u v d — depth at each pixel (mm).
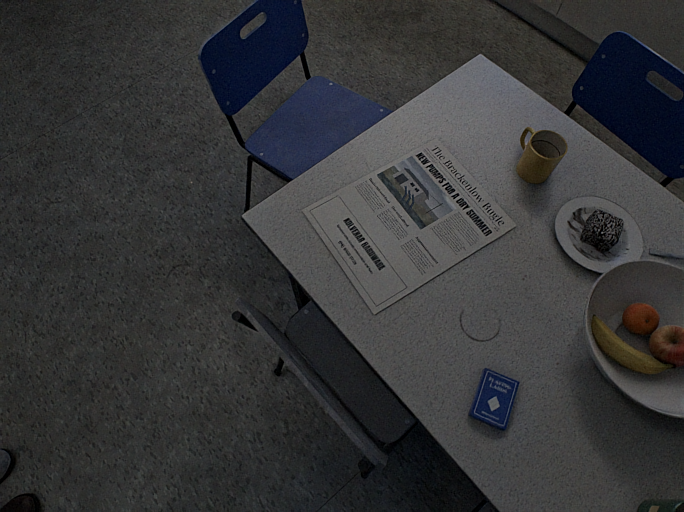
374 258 948
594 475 766
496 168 1052
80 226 1831
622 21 1919
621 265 838
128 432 1483
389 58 2239
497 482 764
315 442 1467
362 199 1013
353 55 2250
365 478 1419
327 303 910
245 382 1553
